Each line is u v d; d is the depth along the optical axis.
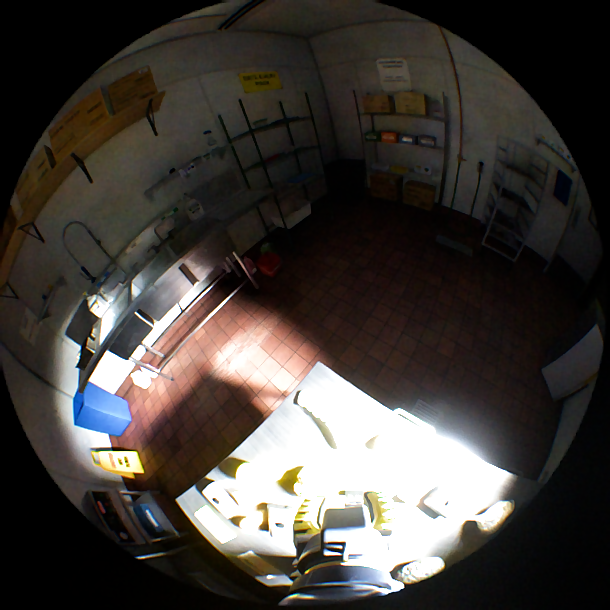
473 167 1.246
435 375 1.041
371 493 0.095
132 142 0.718
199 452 1.041
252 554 0.126
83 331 0.954
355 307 1.575
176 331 1.950
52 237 0.453
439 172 1.585
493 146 0.792
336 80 1.371
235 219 1.300
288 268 2.100
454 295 1.355
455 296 1.346
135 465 0.835
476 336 1.072
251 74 0.953
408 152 1.795
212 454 1.027
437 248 1.745
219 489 0.270
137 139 0.736
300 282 1.918
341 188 2.543
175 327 1.919
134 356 1.563
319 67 1.241
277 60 0.931
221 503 0.235
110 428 0.995
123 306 1.228
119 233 1.056
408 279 1.603
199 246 1.181
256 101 1.256
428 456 0.247
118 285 1.203
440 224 1.989
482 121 0.651
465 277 1.421
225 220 1.267
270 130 1.616
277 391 1.289
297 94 1.470
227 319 1.855
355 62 0.951
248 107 1.257
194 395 1.389
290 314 1.700
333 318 1.564
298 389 0.436
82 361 0.709
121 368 1.436
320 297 1.736
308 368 1.349
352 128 2.013
